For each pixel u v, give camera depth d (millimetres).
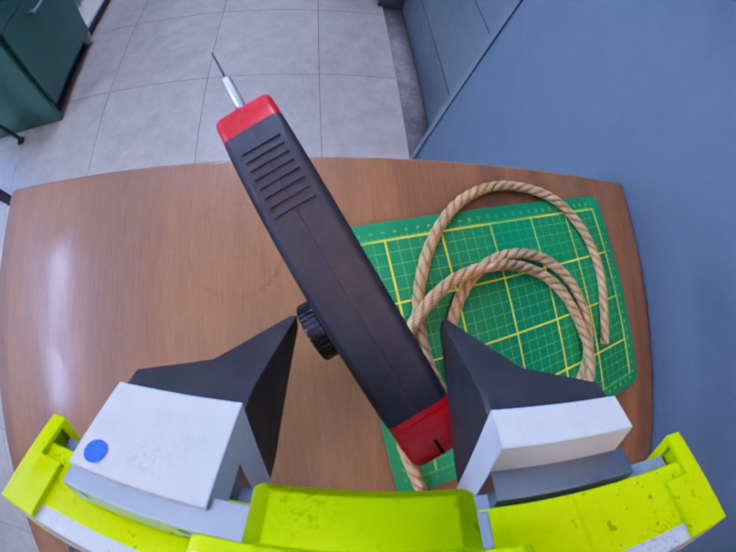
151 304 226
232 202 253
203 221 246
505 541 52
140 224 234
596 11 319
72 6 773
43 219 214
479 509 63
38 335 197
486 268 260
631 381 297
